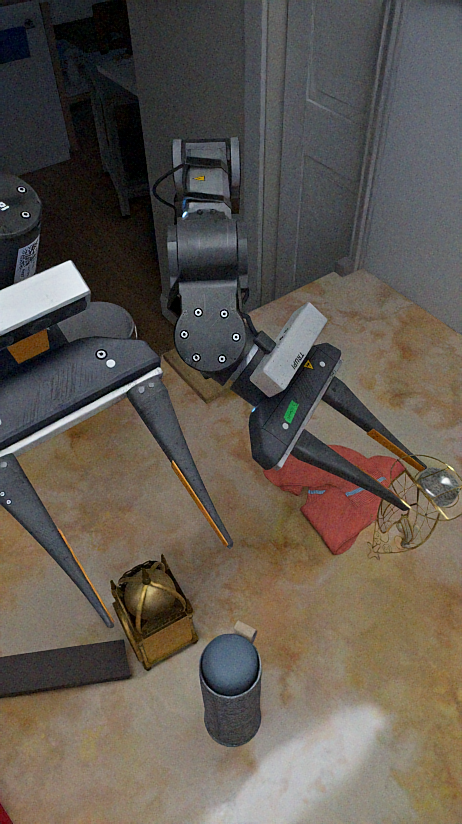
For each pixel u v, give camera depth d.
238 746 0.721
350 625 0.814
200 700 0.754
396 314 1.226
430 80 0.987
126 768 0.707
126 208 2.921
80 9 3.006
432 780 0.696
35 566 0.874
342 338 1.181
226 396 1.085
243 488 0.958
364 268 1.324
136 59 1.780
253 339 0.519
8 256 0.377
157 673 0.776
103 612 0.365
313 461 0.564
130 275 2.672
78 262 2.738
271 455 0.540
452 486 0.580
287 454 0.555
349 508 0.919
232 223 0.546
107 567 0.872
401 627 0.811
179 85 1.662
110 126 2.626
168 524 0.917
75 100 3.260
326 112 1.331
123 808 0.681
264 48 1.320
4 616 0.827
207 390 1.077
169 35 1.593
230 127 1.562
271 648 0.795
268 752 0.716
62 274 0.375
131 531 0.910
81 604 0.837
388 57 0.998
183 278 0.522
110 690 0.763
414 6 0.951
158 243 2.245
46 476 0.976
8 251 0.373
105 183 3.188
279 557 0.880
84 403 0.412
